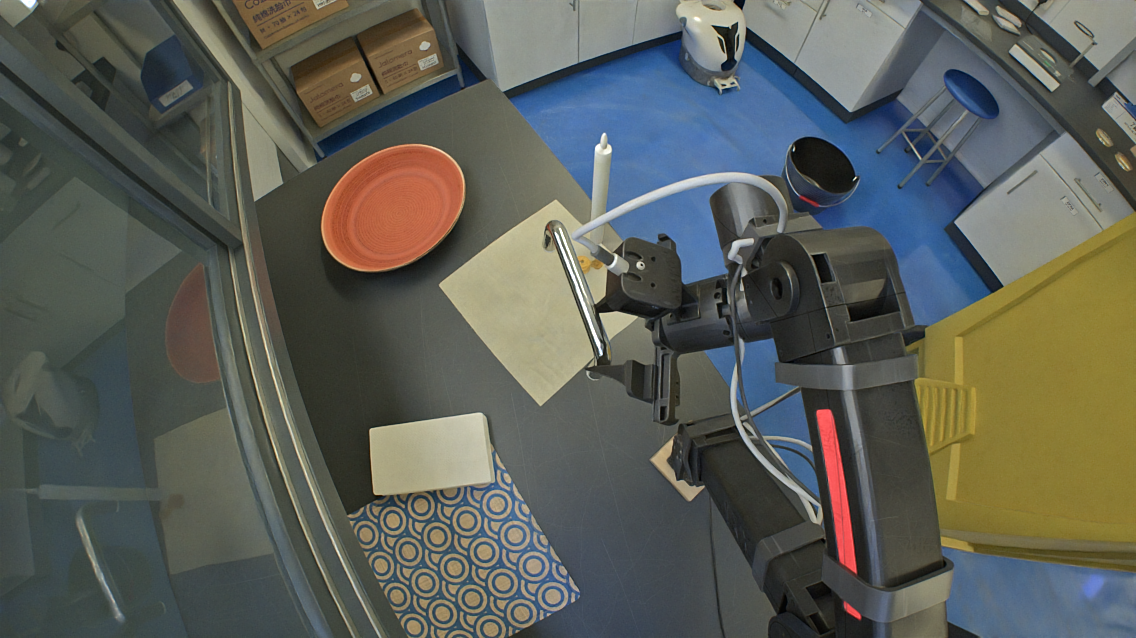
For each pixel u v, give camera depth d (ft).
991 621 3.438
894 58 5.056
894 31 4.539
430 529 1.756
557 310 2.158
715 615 1.604
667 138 6.192
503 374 2.042
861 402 0.579
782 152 6.129
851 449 0.578
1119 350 1.762
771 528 0.985
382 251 2.263
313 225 2.394
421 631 1.575
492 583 1.669
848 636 0.561
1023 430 2.490
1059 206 3.584
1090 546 1.733
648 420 1.952
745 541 1.039
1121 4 2.633
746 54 7.118
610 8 5.655
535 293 2.194
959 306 5.115
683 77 6.776
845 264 0.619
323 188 2.503
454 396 2.003
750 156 6.078
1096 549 1.780
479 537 1.747
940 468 3.312
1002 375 2.909
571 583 1.670
